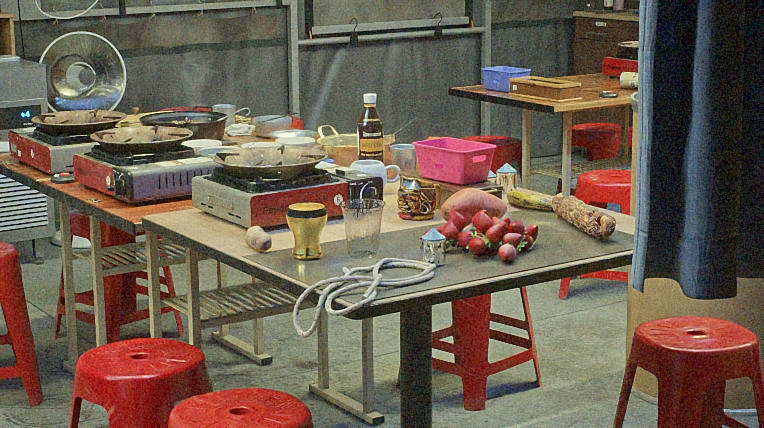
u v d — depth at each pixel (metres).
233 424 2.819
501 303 5.264
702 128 1.335
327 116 7.300
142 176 3.509
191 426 2.804
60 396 4.312
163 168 3.545
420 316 3.206
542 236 3.076
